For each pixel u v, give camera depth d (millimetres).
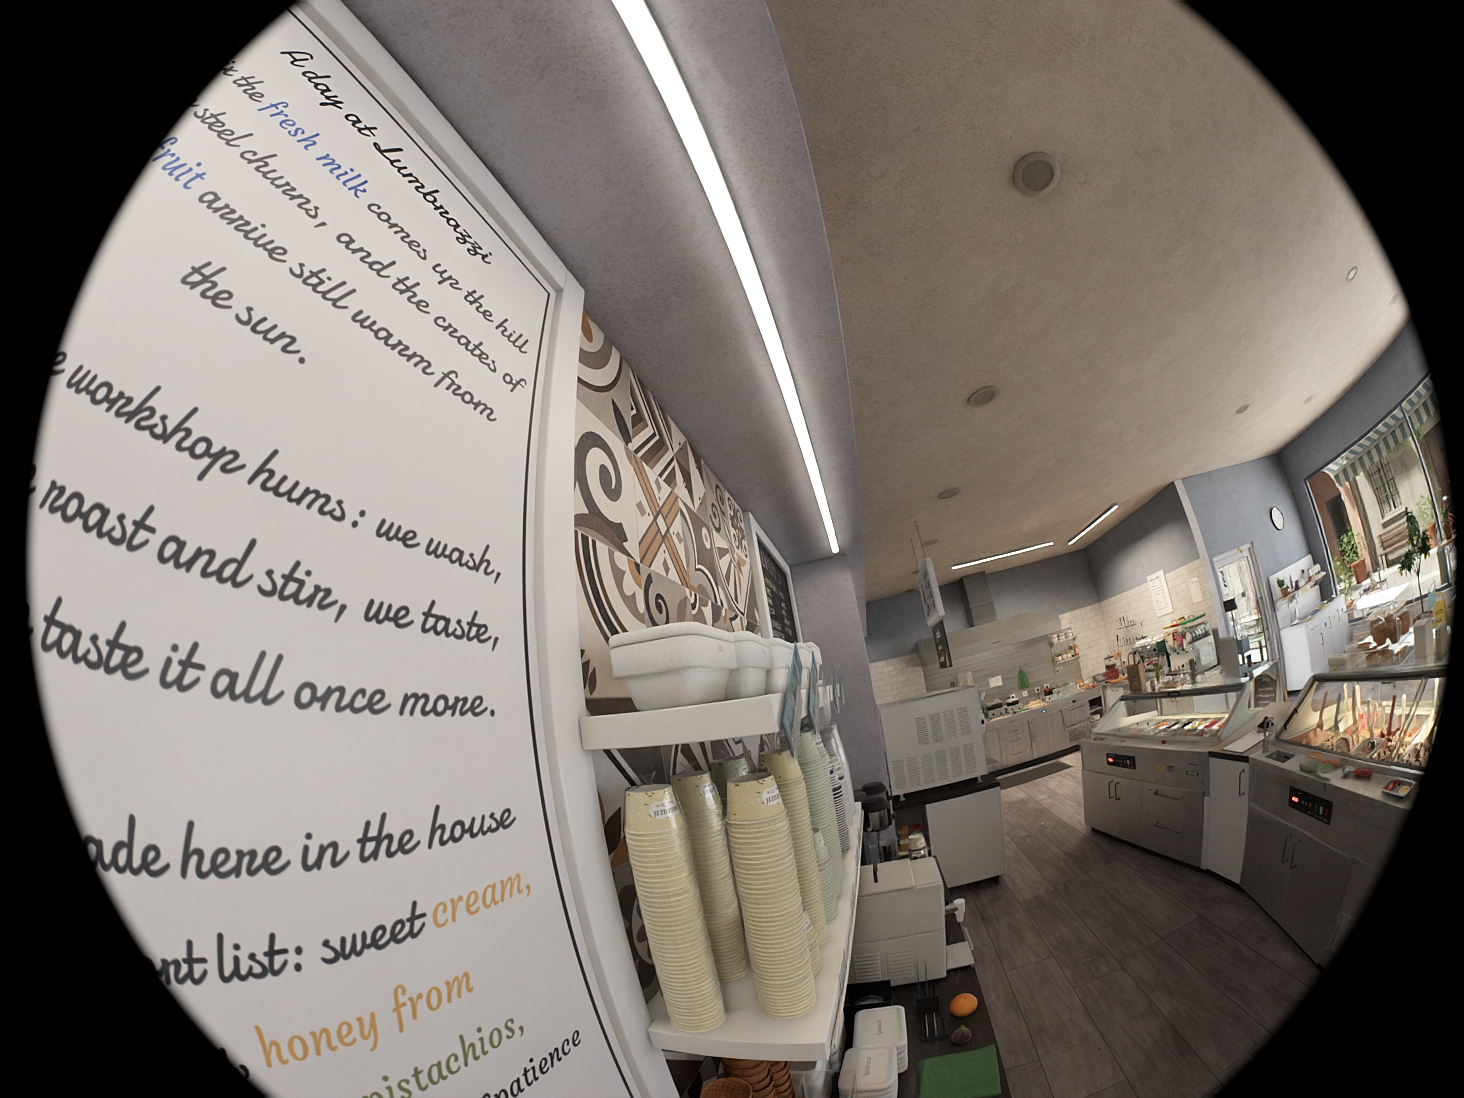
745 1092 311
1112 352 1670
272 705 156
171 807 61
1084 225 979
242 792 114
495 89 281
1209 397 1994
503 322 460
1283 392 1730
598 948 335
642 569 759
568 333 592
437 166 313
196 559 118
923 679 6835
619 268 643
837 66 593
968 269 1269
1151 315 1355
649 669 455
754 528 1733
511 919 273
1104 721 3004
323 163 158
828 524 1905
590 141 406
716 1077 414
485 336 425
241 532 153
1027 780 4894
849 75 617
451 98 265
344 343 236
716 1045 303
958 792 2887
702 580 1063
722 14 246
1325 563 2324
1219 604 3208
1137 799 2115
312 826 152
